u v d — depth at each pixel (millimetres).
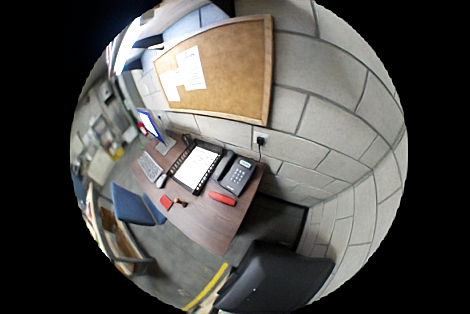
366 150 224
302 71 212
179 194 529
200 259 688
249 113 418
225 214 460
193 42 221
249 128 503
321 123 305
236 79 320
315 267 140
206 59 282
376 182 168
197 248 785
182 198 514
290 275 150
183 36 201
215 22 146
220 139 683
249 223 992
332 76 165
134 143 2133
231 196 520
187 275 481
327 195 613
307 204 893
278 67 240
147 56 291
